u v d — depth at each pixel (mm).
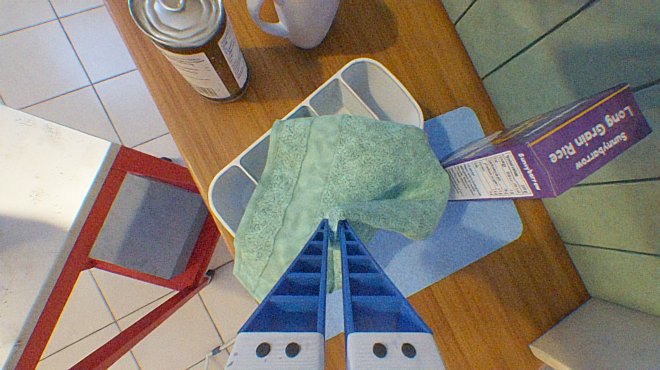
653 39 203
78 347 990
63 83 1057
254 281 217
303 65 321
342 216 148
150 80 289
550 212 359
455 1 343
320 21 264
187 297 818
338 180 201
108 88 1084
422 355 70
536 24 271
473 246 337
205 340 1067
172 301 744
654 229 260
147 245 775
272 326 96
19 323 281
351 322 80
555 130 167
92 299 1011
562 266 361
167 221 790
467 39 352
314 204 199
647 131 181
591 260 337
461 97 356
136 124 1091
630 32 213
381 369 67
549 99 293
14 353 282
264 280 207
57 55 1062
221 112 300
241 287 1108
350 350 72
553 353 315
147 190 788
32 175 295
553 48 267
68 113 1051
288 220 196
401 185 233
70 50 1072
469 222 339
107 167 317
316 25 268
